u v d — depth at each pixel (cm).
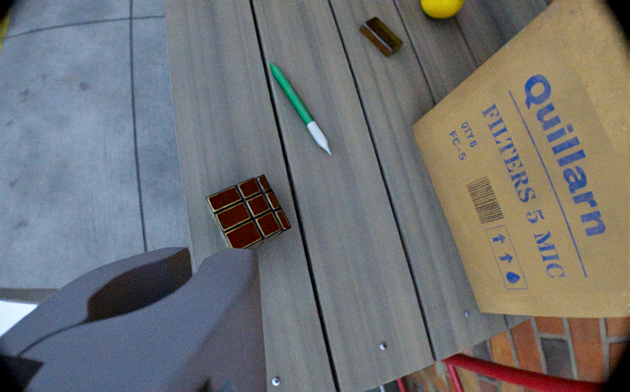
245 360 10.9
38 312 9.0
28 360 6.7
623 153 19.0
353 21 44.8
